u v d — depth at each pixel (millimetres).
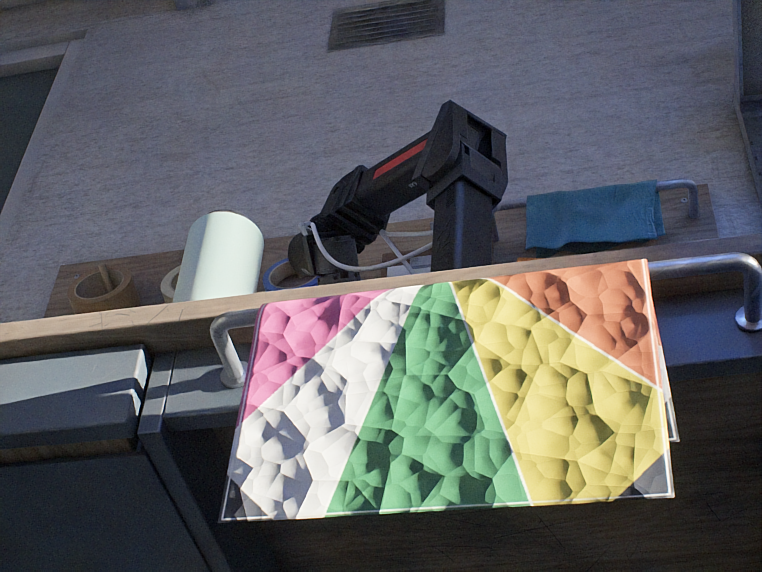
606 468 810
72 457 1058
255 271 1189
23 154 2493
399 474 838
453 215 1370
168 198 2198
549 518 1234
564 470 815
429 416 869
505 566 1297
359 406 889
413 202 2047
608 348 883
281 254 1995
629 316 901
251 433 891
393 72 2327
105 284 1985
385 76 2323
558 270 952
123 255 2111
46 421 1035
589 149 2048
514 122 2142
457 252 1325
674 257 990
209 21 2609
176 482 1071
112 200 2230
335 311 961
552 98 2168
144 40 2612
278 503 842
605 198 1816
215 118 2344
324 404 897
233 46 2516
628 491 793
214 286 1137
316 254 1643
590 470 811
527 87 2206
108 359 1073
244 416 904
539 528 1246
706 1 2282
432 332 926
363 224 1647
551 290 933
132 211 2193
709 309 990
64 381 1065
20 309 2068
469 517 1239
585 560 1282
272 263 1984
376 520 1250
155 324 1068
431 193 1435
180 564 1155
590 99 2143
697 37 2207
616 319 901
